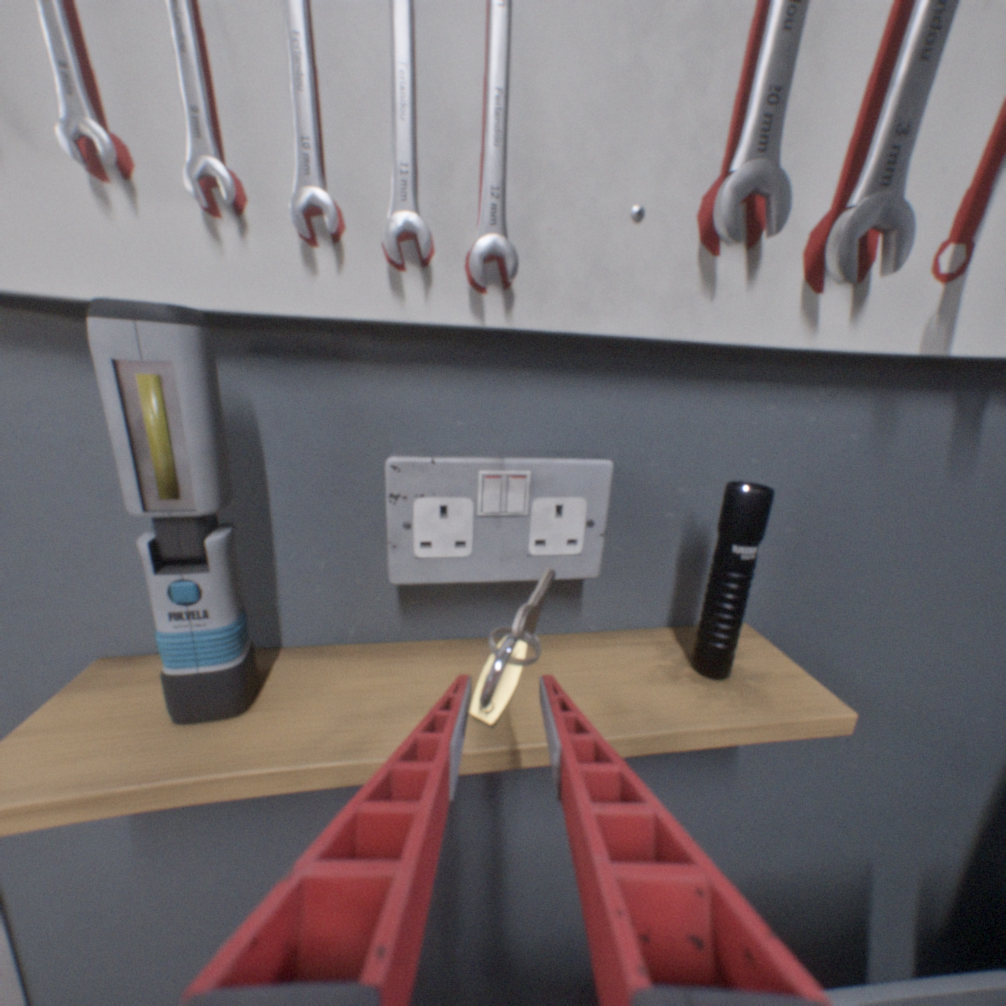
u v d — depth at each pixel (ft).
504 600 1.203
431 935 1.543
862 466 1.267
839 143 0.909
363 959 0.214
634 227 0.890
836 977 2.022
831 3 0.839
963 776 1.758
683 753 1.489
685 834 0.246
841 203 0.942
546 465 0.951
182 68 0.687
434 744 0.369
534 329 0.917
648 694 1.035
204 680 0.857
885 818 1.765
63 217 0.744
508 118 0.802
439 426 1.040
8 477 0.927
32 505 0.949
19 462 0.922
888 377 1.196
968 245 1.016
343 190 0.792
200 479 0.757
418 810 0.265
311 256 0.813
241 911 1.369
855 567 1.373
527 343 1.017
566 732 0.379
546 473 0.956
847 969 2.018
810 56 0.856
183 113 0.730
